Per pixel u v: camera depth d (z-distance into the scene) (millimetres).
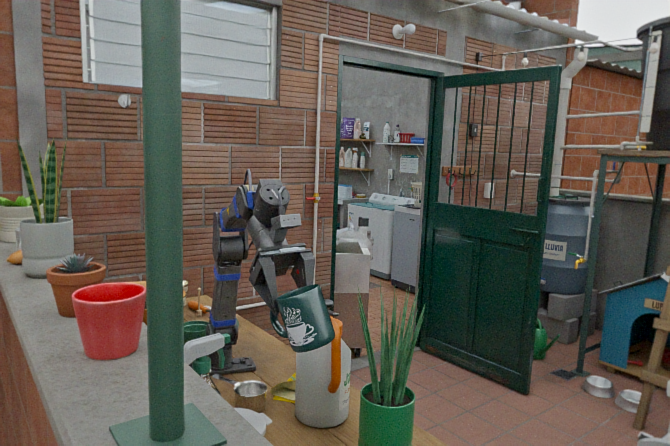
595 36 4333
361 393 1009
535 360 3734
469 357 3486
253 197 1056
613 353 3524
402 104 6136
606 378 3479
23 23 2050
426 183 3723
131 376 715
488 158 4033
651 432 2818
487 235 3309
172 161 515
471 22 3686
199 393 674
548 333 4183
